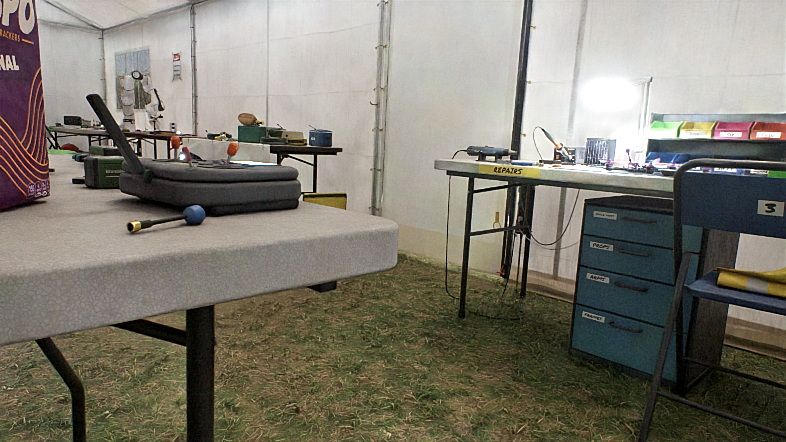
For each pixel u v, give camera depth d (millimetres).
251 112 5078
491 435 1510
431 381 1825
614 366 2003
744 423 1326
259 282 404
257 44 4906
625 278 1939
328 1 4133
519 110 2995
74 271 314
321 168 4365
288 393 1689
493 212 3182
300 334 2158
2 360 1821
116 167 675
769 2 2166
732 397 1839
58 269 309
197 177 497
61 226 417
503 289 3028
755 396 1858
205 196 498
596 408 1702
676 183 1429
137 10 6682
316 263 440
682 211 1465
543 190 2935
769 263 2232
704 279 1592
